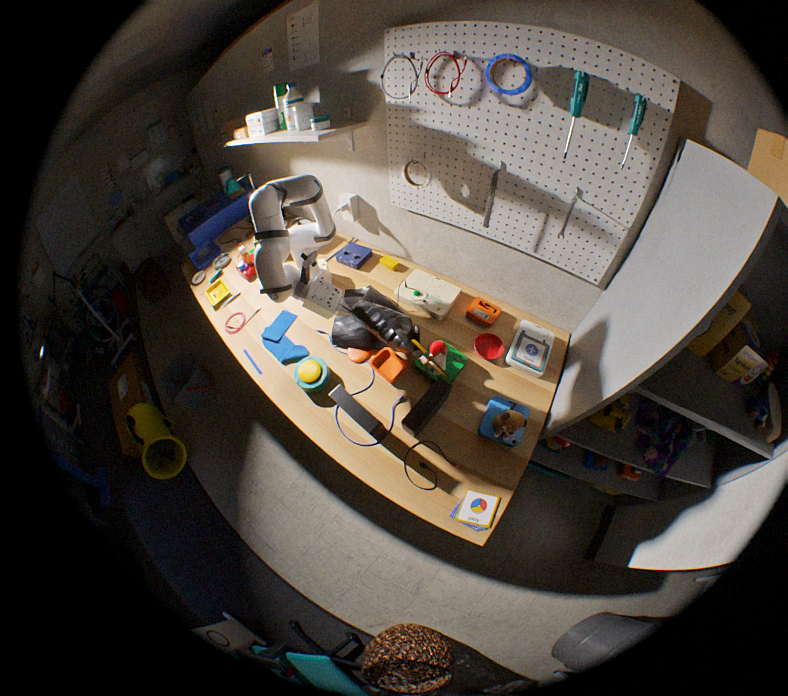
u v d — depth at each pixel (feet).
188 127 6.502
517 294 2.792
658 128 0.904
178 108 5.377
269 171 3.918
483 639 1.116
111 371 3.643
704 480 0.967
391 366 2.397
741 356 0.694
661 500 1.597
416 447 1.890
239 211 4.320
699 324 0.591
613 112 1.059
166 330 5.182
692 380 0.942
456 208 2.408
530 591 1.862
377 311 2.338
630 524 1.863
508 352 2.471
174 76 4.213
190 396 3.603
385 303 2.720
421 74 1.588
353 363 2.413
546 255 2.179
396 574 2.321
